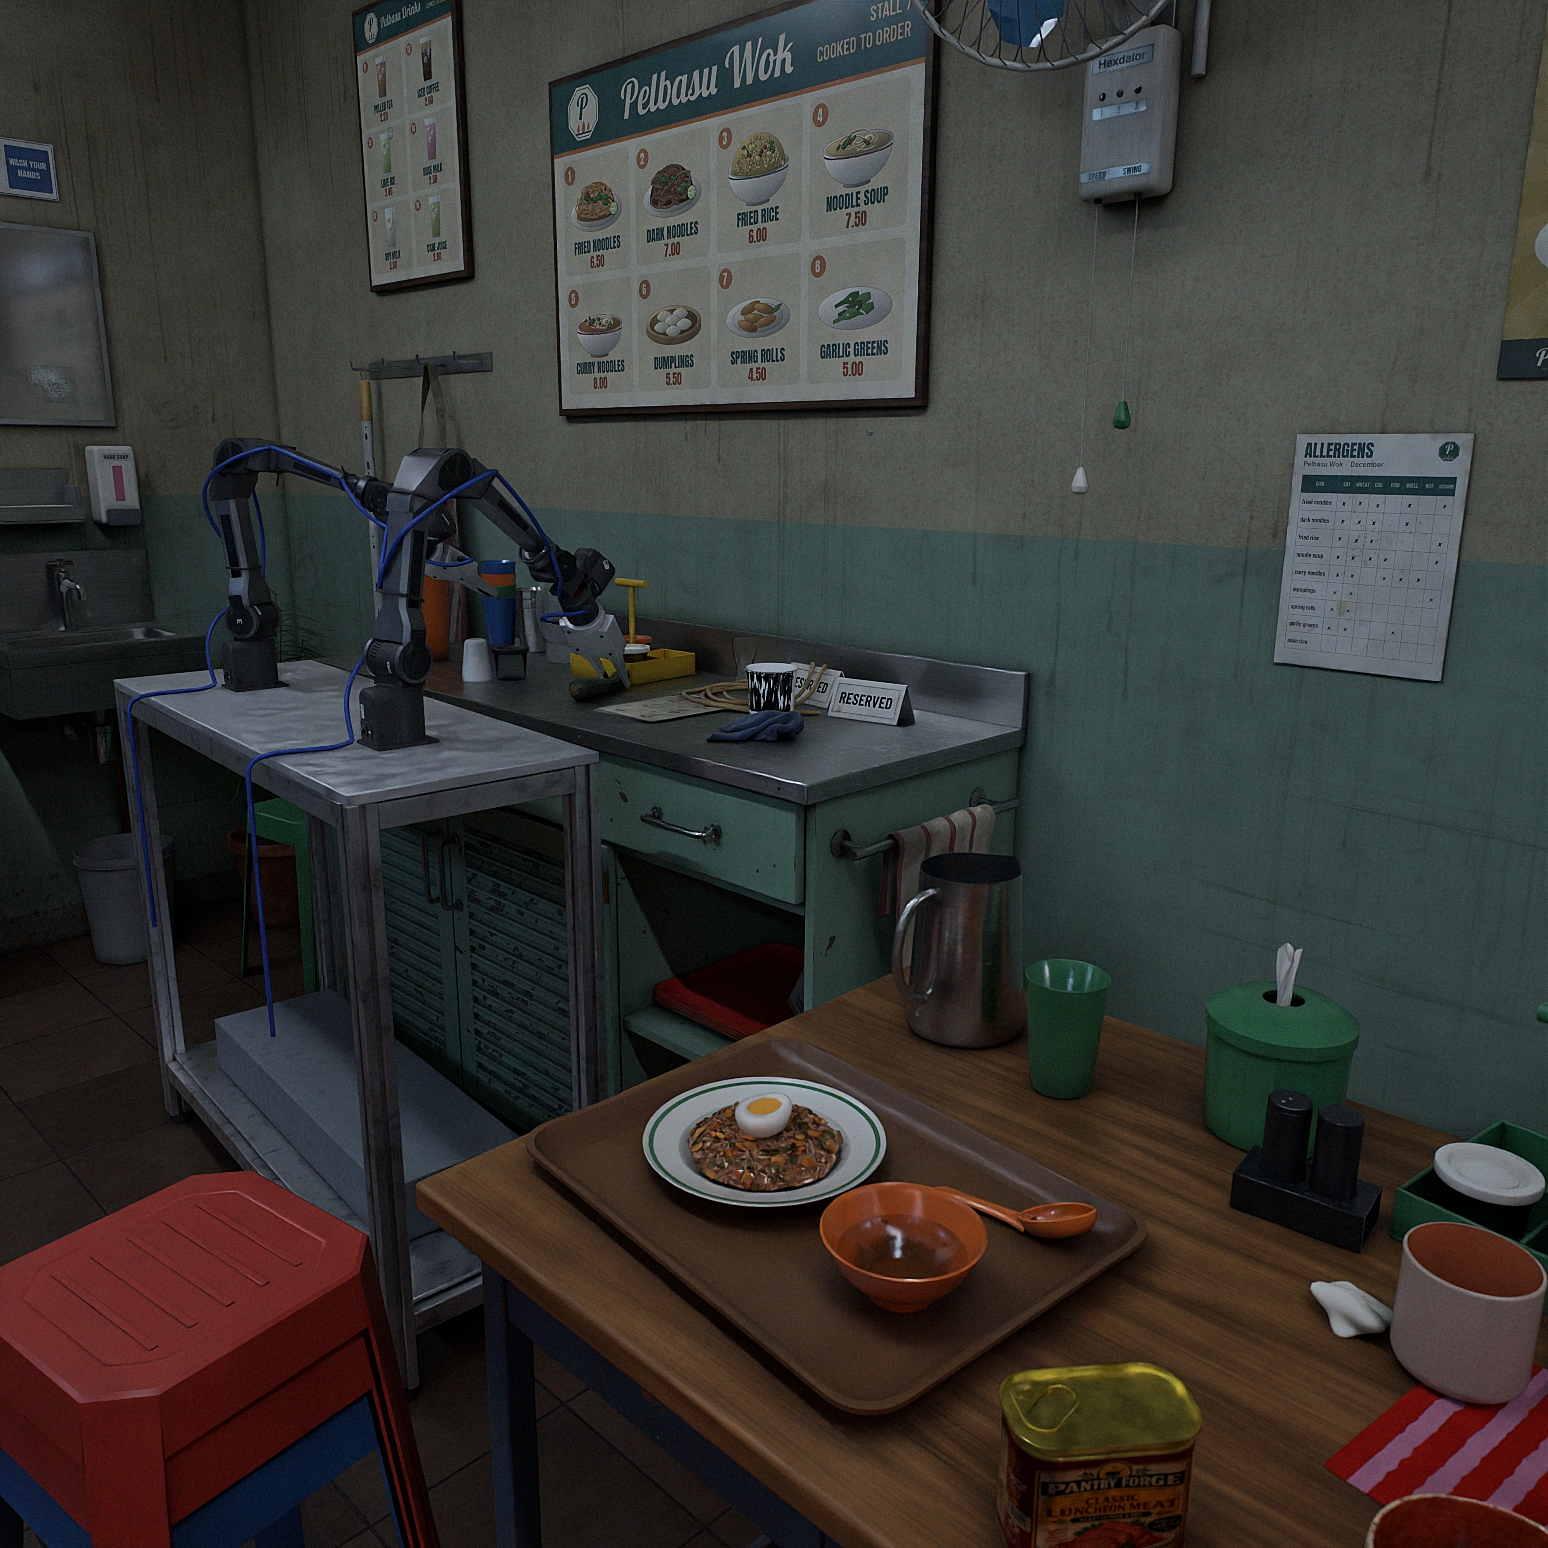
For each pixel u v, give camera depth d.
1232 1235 0.948
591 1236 0.941
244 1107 2.308
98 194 3.220
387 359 3.169
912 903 1.212
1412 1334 0.790
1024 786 2.023
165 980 2.474
